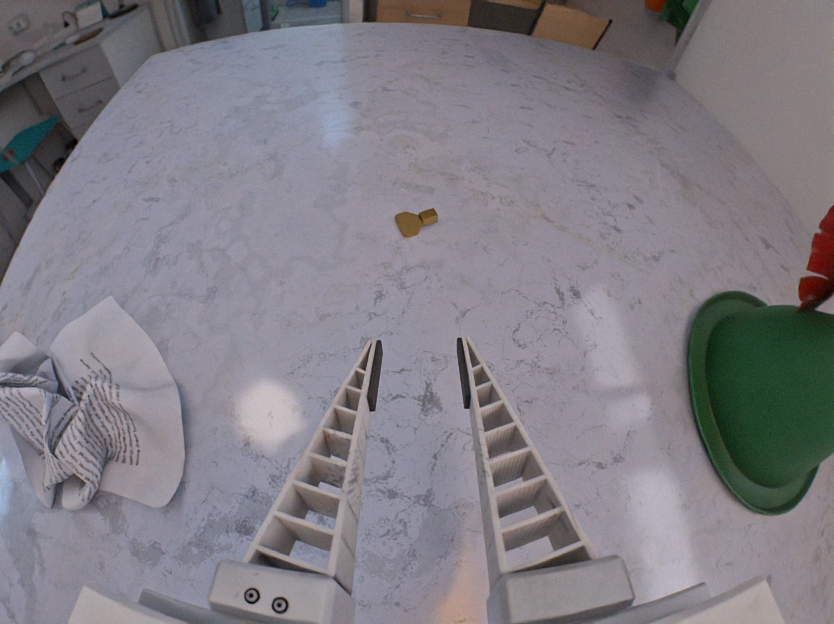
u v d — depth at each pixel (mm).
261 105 361
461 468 195
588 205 325
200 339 215
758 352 193
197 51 463
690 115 550
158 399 171
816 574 145
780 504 181
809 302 171
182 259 244
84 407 139
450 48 502
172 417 173
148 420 162
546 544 175
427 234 279
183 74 411
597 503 189
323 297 241
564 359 238
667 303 276
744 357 205
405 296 249
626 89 536
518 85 451
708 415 222
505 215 301
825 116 326
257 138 326
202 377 202
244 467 180
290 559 59
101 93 924
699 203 371
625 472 200
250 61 432
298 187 293
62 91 820
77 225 250
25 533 118
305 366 216
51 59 676
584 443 209
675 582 160
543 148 366
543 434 210
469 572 165
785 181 460
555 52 576
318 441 93
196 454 178
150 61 450
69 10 786
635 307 269
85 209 261
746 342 209
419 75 429
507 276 268
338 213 281
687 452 209
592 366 237
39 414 133
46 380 147
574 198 327
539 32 936
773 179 489
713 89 572
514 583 52
